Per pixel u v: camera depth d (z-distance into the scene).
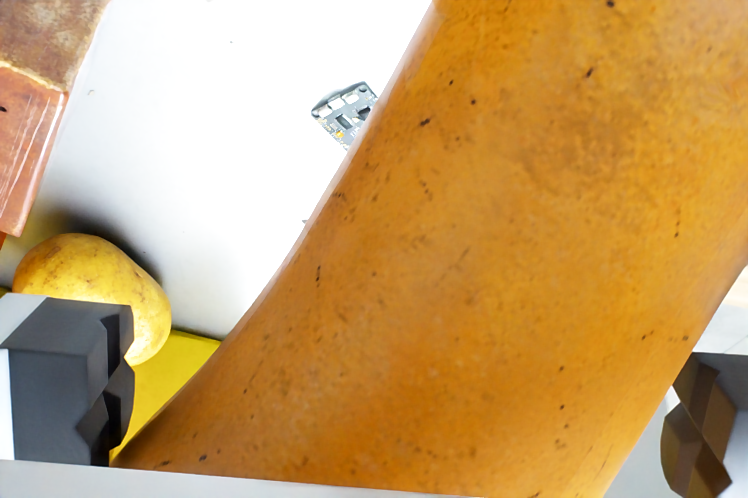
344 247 0.087
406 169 0.085
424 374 0.081
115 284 0.496
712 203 0.081
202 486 0.054
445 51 0.085
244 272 0.550
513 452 0.082
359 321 0.083
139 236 0.528
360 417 0.082
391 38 0.401
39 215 0.517
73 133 0.462
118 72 0.427
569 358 0.081
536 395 0.081
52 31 0.339
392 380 0.081
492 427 0.081
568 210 0.078
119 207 0.507
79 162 0.479
